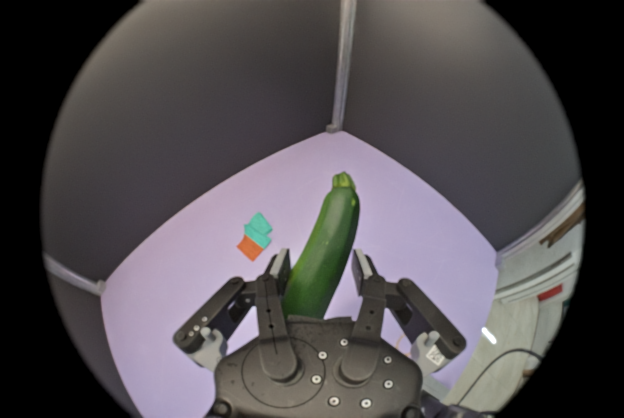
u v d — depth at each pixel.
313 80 0.462
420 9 0.121
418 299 0.066
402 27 0.212
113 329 0.151
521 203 0.212
